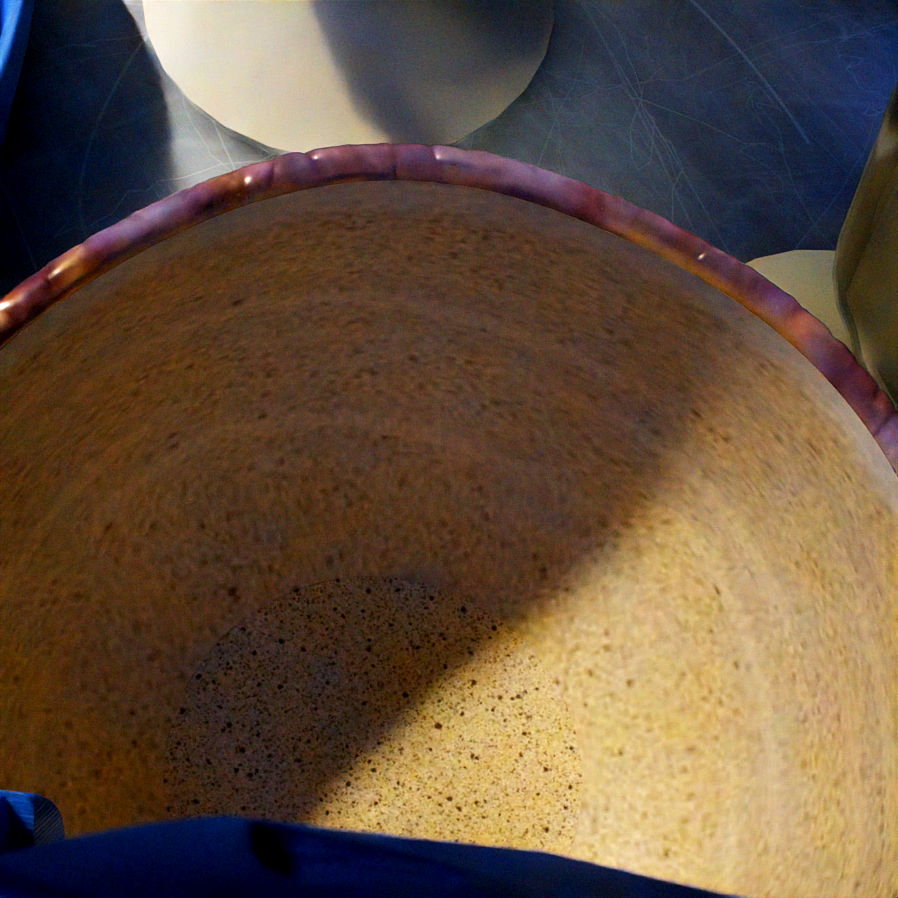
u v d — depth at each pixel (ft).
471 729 0.601
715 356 0.500
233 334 0.531
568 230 0.478
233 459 0.581
